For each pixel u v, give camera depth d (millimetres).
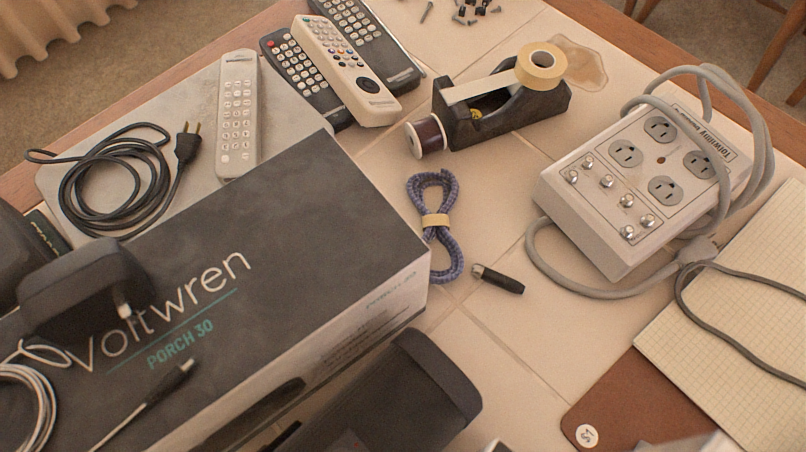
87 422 328
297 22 628
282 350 349
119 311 329
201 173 522
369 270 375
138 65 1687
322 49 606
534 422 457
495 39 673
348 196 404
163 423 328
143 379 341
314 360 398
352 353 451
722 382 462
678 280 500
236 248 384
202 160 530
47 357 333
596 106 620
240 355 348
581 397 465
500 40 672
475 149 593
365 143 598
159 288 370
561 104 594
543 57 566
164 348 350
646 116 536
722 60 1673
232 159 507
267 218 395
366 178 411
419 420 375
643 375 472
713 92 629
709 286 505
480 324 500
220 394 336
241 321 358
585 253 518
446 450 448
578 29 680
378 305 398
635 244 468
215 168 502
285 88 573
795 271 511
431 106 600
